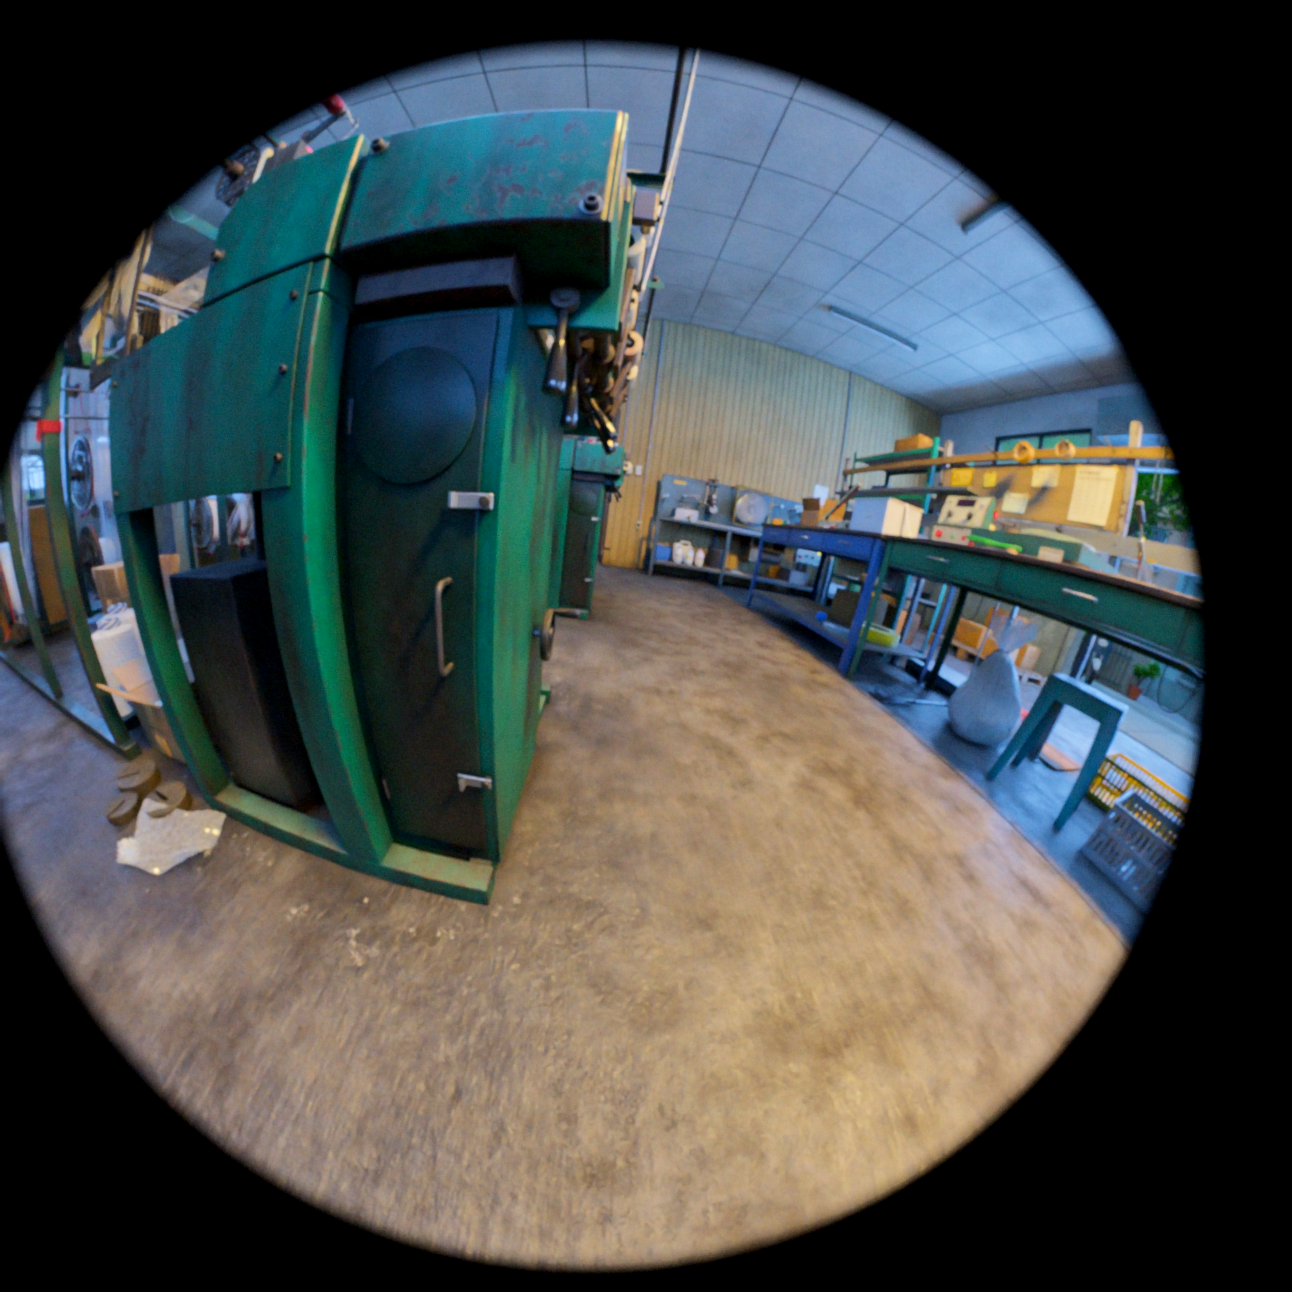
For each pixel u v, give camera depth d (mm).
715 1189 134
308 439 249
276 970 290
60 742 404
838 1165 126
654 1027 329
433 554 346
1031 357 1438
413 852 502
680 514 4068
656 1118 218
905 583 1986
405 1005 312
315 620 315
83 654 377
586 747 931
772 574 4660
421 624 376
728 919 490
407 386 276
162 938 239
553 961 412
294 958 316
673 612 2526
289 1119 135
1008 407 2289
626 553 4683
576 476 1797
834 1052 263
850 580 2642
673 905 517
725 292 2646
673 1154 177
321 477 281
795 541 2310
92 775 393
